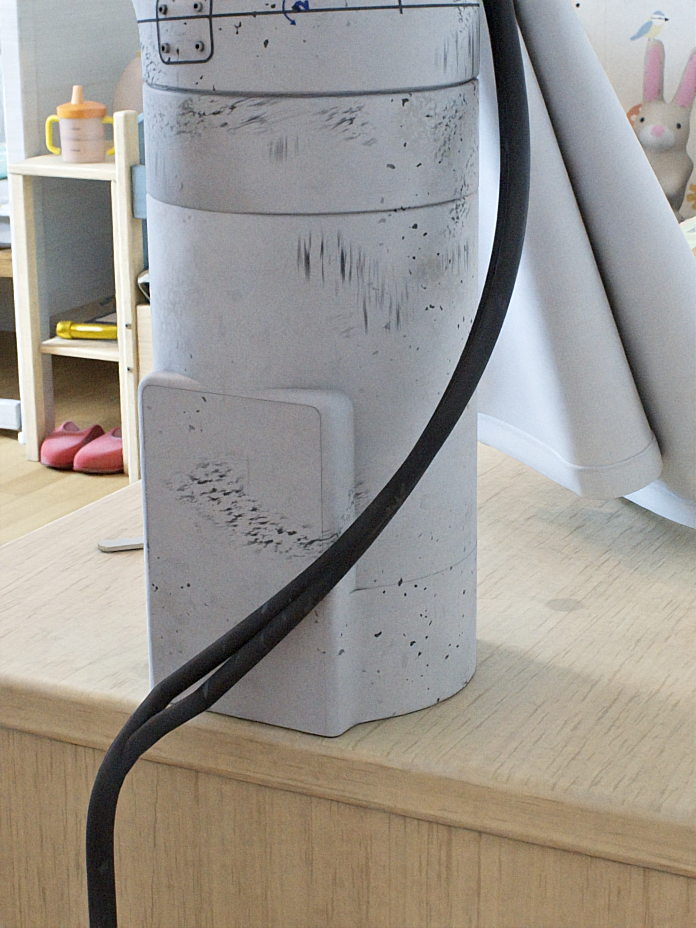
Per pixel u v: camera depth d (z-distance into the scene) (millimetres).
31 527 2894
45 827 623
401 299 546
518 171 543
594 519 748
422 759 552
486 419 751
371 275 541
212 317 549
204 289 549
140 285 2993
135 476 3062
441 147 544
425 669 580
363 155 531
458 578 585
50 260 3261
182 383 560
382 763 556
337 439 543
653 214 655
